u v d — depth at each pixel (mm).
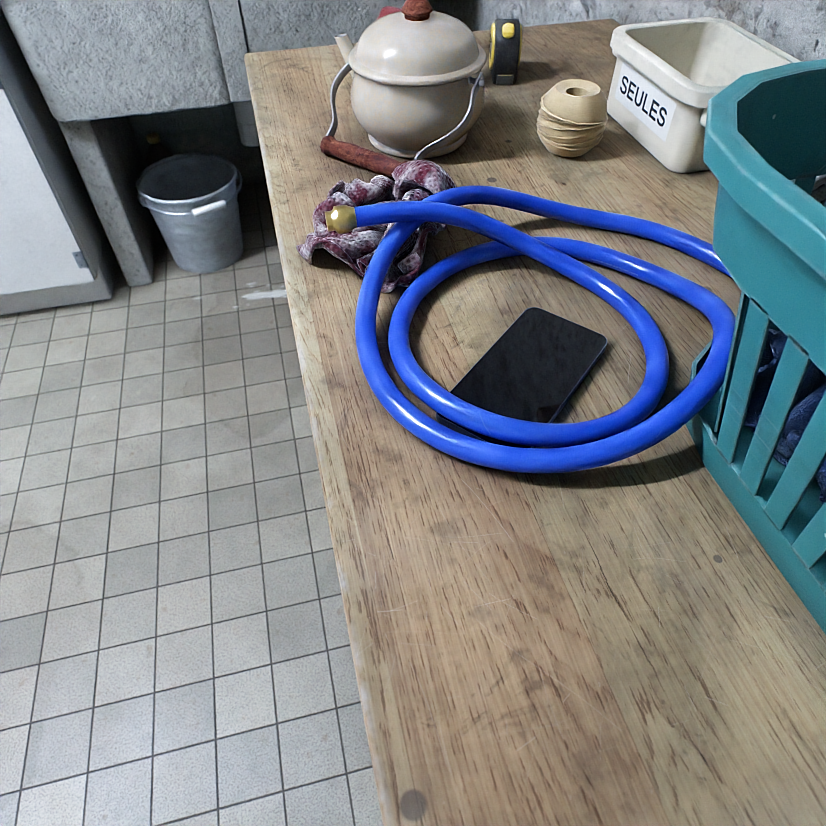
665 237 570
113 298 1781
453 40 623
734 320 438
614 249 577
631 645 334
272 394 1526
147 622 1146
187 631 1135
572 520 385
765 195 262
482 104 681
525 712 312
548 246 535
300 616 1151
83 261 1614
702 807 285
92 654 1108
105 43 1326
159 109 1450
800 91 351
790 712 311
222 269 1869
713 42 738
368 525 384
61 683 1076
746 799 286
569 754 299
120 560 1231
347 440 429
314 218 574
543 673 325
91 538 1264
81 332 1684
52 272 1617
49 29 1284
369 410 447
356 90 665
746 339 323
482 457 398
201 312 1736
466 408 412
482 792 289
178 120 1993
